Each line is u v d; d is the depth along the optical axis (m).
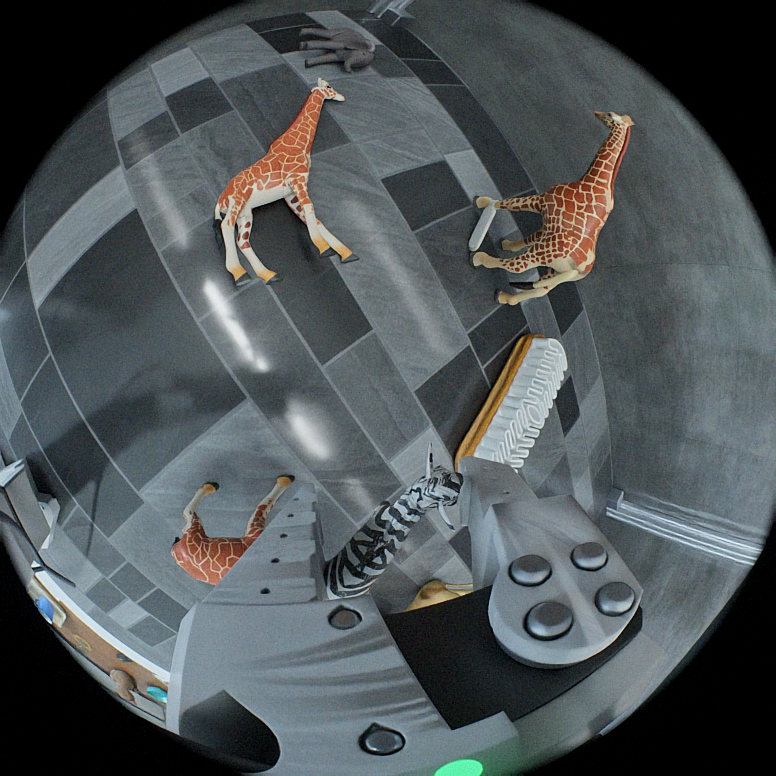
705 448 0.229
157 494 0.153
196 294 0.154
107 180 0.103
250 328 0.171
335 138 0.172
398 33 0.166
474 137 0.224
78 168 0.082
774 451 0.094
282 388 0.184
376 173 0.190
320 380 0.194
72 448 0.120
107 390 0.133
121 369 0.137
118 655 0.396
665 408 0.278
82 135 0.067
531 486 0.308
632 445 0.361
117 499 0.138
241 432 0.176
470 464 0.100
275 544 0.060
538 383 0.249
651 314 0.240
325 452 0.201
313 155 0.169
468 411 0.250
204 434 0.166
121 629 0.127
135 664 0.439
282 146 0.141
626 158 0.153
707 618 0.114
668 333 0.231
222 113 0.131
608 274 0.264
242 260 0.163
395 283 0.208
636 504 0.403
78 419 0.123
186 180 0.135
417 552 0.248
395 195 0.199
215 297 0.159
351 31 0.123
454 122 0.212
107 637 0.116
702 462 0.239
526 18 0.075
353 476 0.212
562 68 0.118
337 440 0.204
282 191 0.149
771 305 0.072
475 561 0.069
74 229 0.100
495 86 0.192
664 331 0.235
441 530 0.256
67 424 0.118
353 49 0.132
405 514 0.071
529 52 0.124
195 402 0.161
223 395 0.169
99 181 0.100
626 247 0.223
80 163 0.081
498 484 0.082
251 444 0.179
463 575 0.282
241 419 0.175
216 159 0.140
